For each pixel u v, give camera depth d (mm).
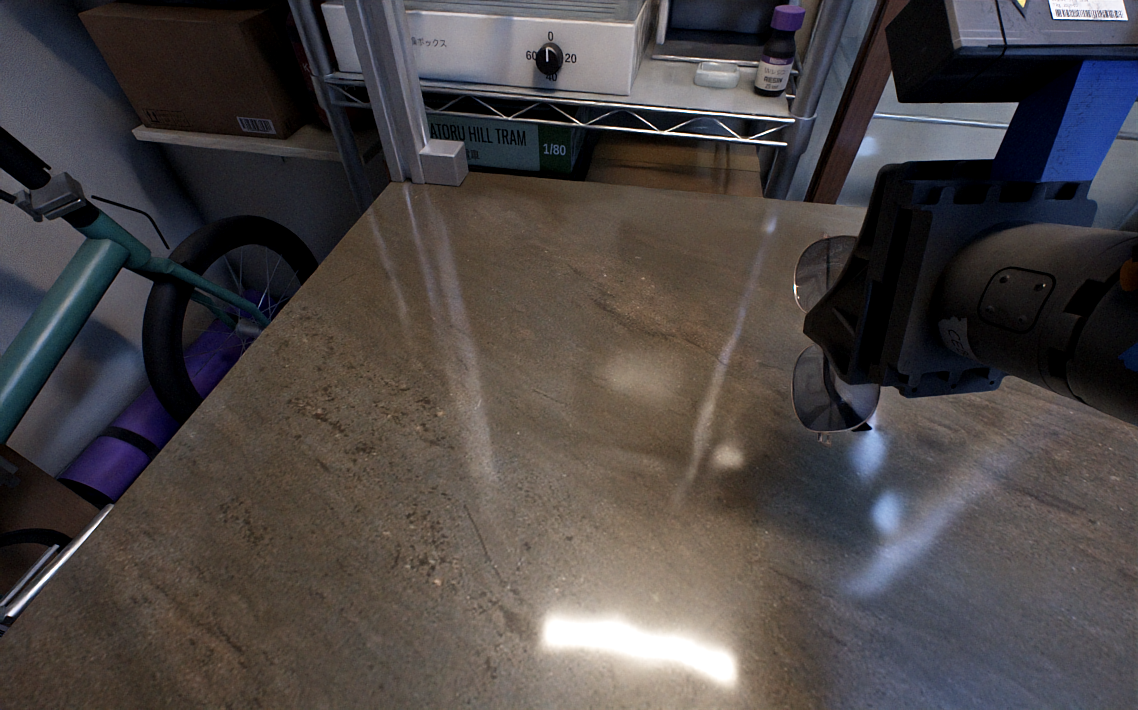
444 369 384
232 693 243
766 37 714
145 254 834
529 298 441
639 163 762
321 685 245
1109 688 246
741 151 791
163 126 888
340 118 657
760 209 542
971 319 193
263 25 787
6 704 239
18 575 915
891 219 214
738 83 846
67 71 992
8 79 908
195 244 928
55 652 254
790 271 468
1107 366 150
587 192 564
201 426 348
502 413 356
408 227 515
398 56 483
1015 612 269
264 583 277
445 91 597
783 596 274
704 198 556
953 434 346
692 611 269
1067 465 330
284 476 322
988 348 190
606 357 393
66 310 734
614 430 347
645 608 270
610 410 359
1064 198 204
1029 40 157
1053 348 167
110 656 253
